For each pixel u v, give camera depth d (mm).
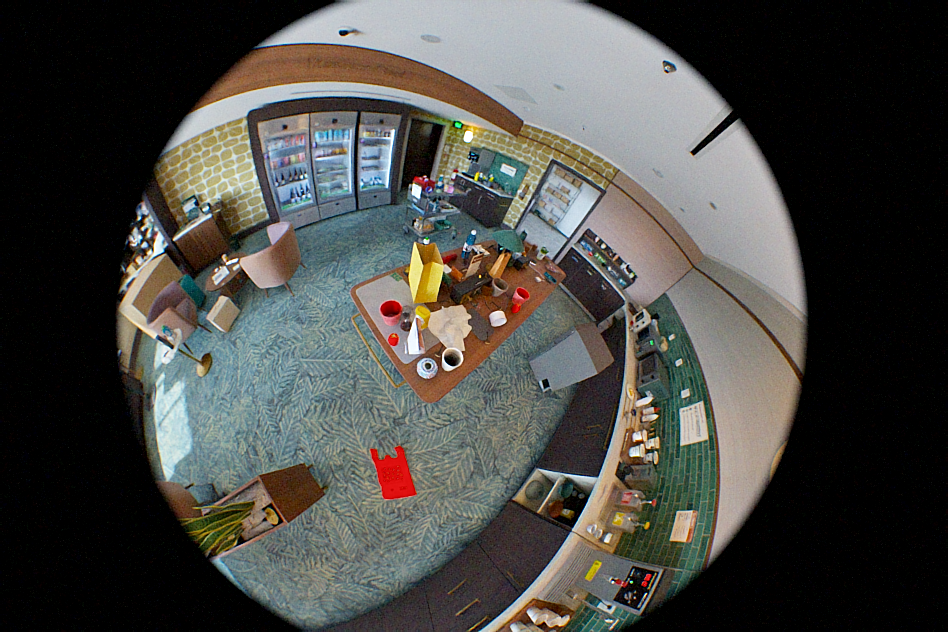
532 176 2872
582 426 1277
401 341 802
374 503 846
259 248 1645
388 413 1325
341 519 656
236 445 533
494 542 669
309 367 1260
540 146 2326
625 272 2431
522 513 828
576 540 379
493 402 1666
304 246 1976
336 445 1014
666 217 1449
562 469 1002
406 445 1221
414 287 898
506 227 4050
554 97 798
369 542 606
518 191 3301
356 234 2437
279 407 950
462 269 1165
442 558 659
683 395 775
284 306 1433
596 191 4166
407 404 1423
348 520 674
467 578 406
